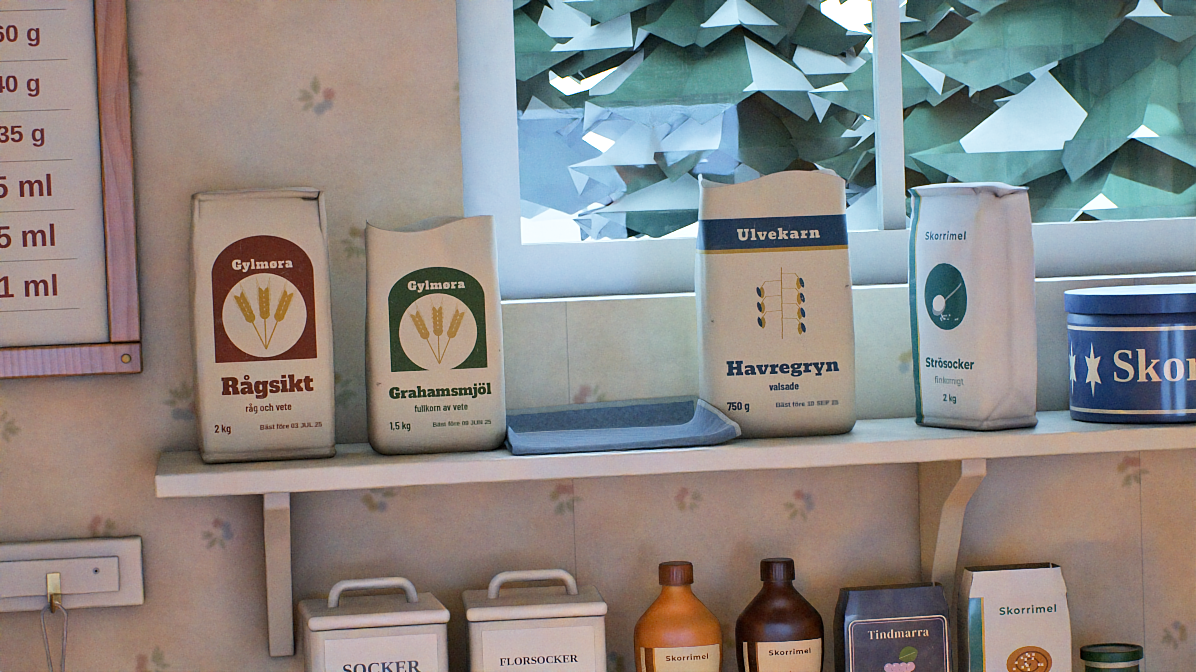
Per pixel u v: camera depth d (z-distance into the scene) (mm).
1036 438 2646
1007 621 2736
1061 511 2880
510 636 2663
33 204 2743
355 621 2643
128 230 2746
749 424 2686
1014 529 2876
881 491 2859
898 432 2702
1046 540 2880
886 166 2963
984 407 2674
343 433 2798
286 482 2572
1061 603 2743
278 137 2777
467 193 2895
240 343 2629
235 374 2630
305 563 2800
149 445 2778
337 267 2789
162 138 2765
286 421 2640
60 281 2749
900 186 2965
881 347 2852
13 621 2771
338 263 2789
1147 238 2974
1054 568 2742
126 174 2743
